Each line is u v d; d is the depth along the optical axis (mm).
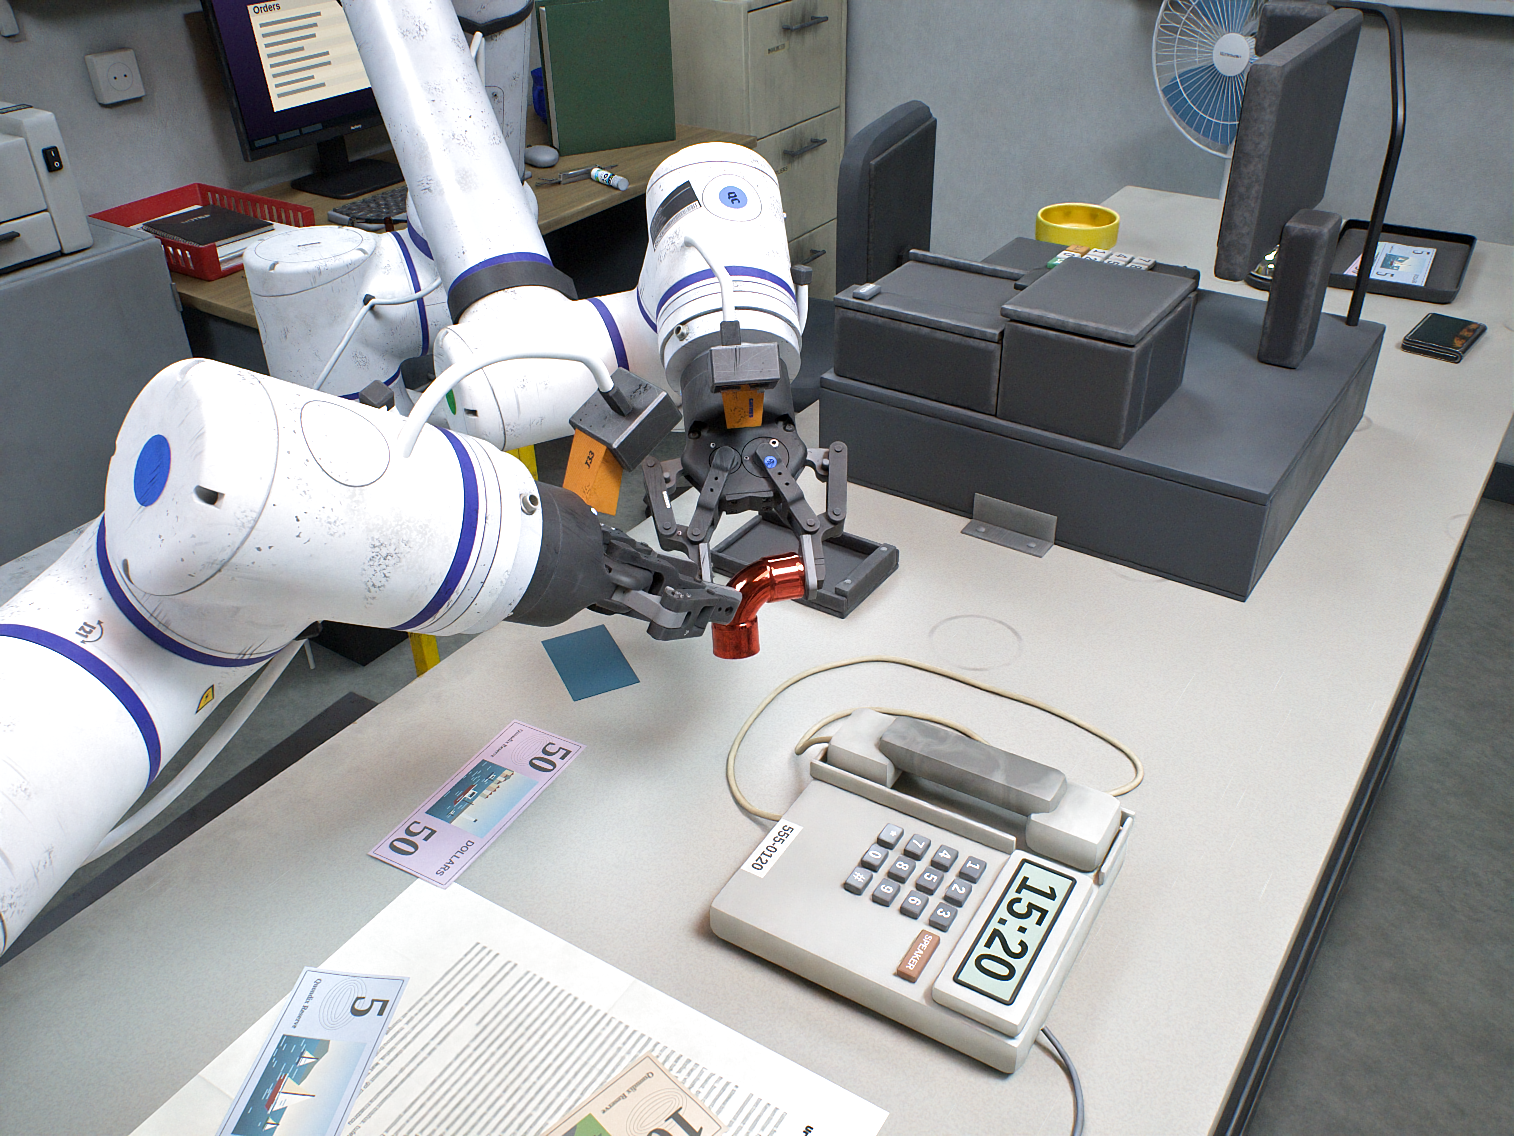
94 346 2076
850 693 981
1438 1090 1713
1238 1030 722
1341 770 899
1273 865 825
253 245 1554
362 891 821
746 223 888
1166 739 930
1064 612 1066
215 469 495
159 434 523
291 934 793
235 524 502
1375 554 1131
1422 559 1123
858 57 3419
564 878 827
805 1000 744
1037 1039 719
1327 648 1018
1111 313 1065
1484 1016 1810
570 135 2897
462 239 976
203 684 585
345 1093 696
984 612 1068
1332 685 979
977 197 3409
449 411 985
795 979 757
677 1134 672
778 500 845
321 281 1503
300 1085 702
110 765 531
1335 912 1973
